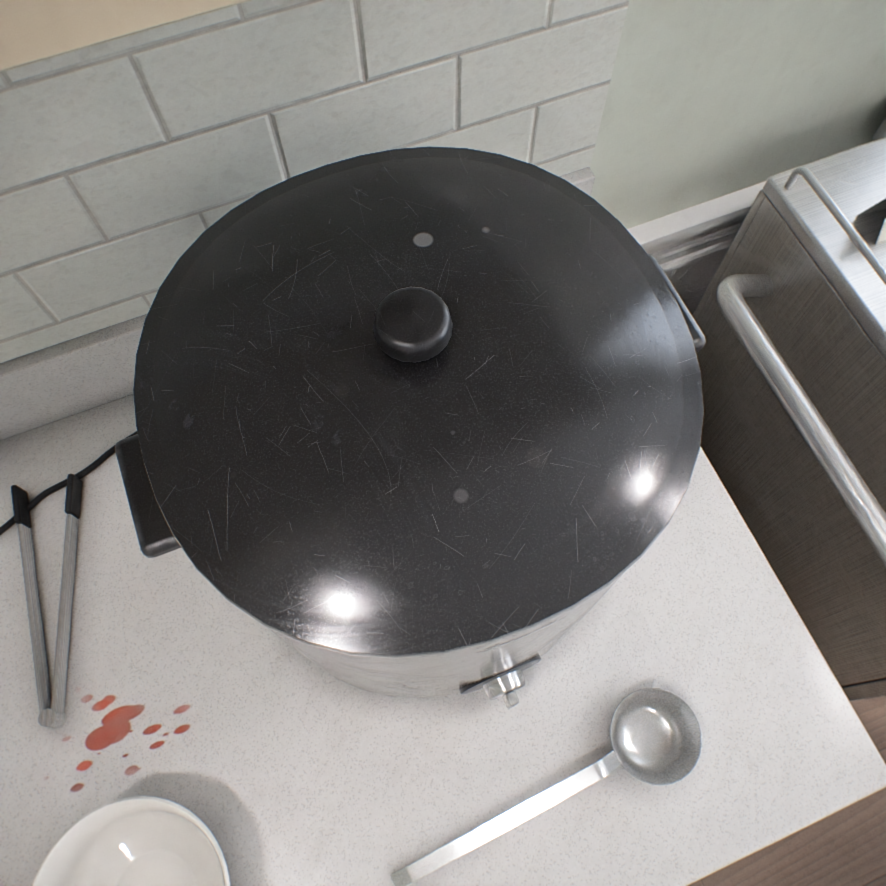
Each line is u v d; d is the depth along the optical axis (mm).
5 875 615
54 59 467
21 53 165
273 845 622
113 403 782
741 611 694
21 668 679
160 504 419
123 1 164
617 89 697
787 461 927
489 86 624
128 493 458
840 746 648
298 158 613
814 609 990
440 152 513
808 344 810
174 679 675
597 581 399
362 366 424
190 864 609
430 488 401
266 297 450
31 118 494
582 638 686
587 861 616
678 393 438
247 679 674
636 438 420
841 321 750
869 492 693
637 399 427
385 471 404
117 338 699
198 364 438
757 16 683
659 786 637
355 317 437
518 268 454
